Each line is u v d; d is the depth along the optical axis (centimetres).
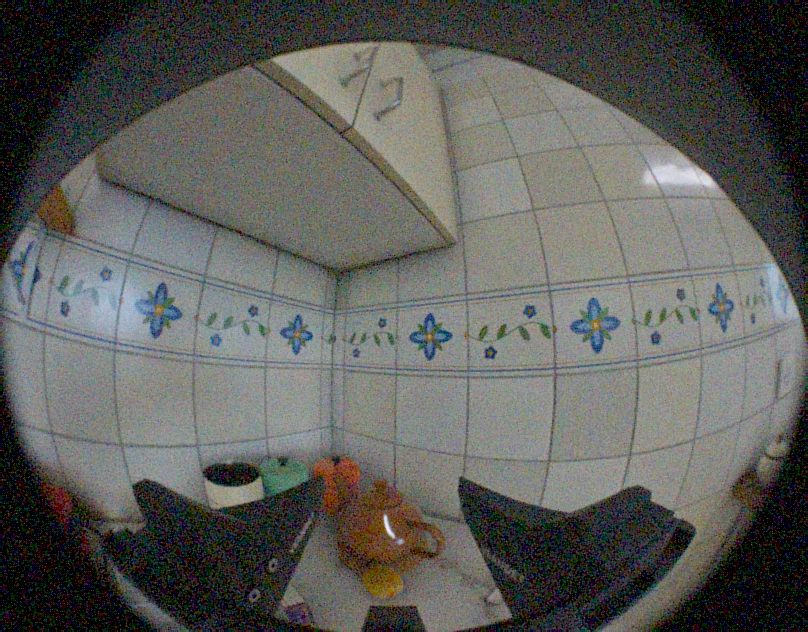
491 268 41.2
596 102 31.3
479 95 49.9
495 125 45.7
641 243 26.7
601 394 27.4
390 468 43.3
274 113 15.5
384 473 43.7
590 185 32.8
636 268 27.0
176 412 23.9
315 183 27.2
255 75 10.7
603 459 24.2
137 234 19.9
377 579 15.6
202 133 14.7
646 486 17.4
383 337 50.5
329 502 34.3
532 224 38.3
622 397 25.2
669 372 21.0
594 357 29.3
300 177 25.7
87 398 9.6
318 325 54.7
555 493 26.6
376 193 30.1
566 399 30.3
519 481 30.5
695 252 19.6
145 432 17.7
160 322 24.1
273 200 29.6
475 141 47.8
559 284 34.5
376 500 25.7
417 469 40.4
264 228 37.1
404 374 46.4
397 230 40.2
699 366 17.2
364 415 49.2
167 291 25.5
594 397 27.9
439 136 45.5
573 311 32.5
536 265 37.0
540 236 37.4
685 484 11.8
